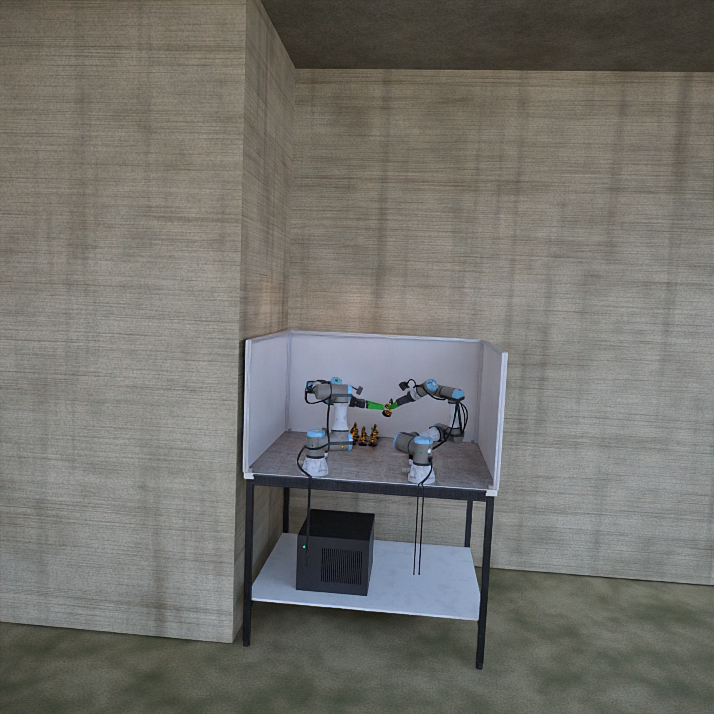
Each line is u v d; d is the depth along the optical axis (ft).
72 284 9.576
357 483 9.298
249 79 9.275
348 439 9.638
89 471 9.854
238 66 9.013
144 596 9.976
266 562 11.237
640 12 9.534
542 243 12.393
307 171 12.694
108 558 9.971
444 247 12.583
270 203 10.988
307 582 10.203
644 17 9.693
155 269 9.428
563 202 12.278
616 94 11.989
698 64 11.453
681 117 11.919
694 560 12.725
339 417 9.649
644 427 12.558
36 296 9.651
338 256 12.804
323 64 12.230
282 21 10.374
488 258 12.522
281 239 12.032
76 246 9.510
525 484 12.901
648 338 12.380
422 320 12.770
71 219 9.476
